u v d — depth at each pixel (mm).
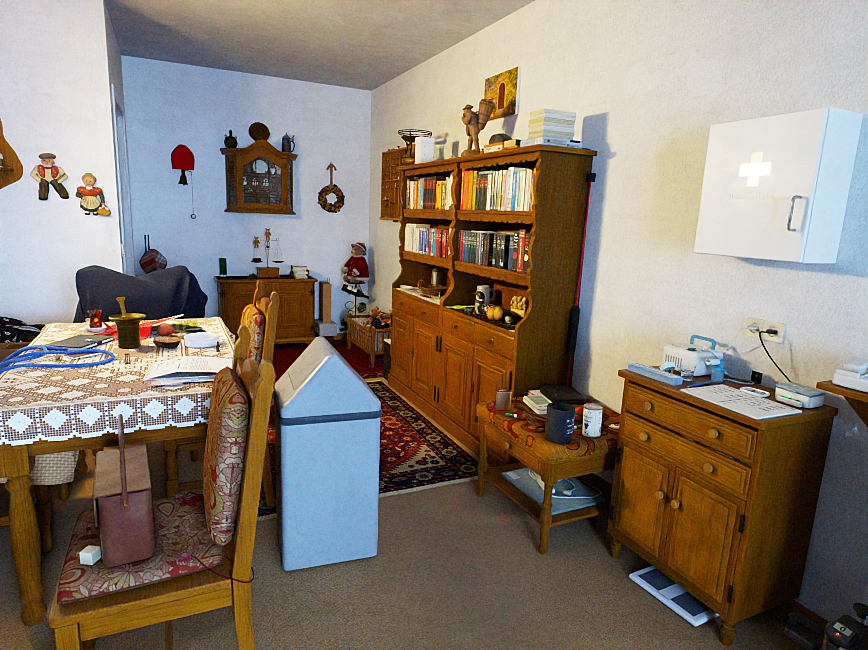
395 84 5093
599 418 2300
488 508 2655
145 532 1377
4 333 2800
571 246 2851
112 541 1343
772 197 1795
